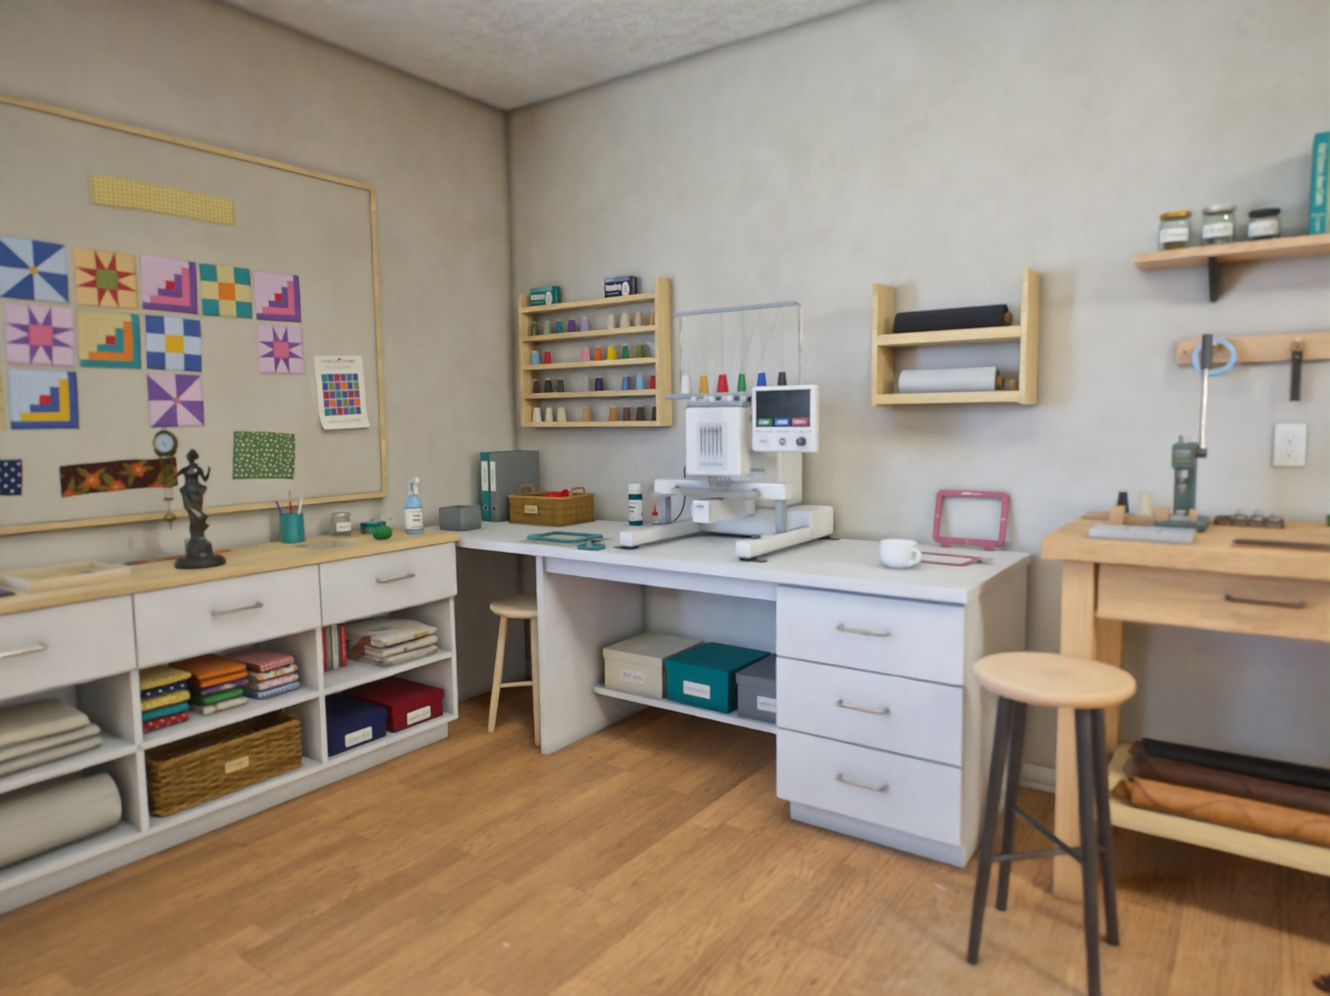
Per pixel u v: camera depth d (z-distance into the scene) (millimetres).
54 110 2387
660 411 3375
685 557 2662
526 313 3782
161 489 2665
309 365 3056
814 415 2549
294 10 2851
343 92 3158
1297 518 2301
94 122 2469
